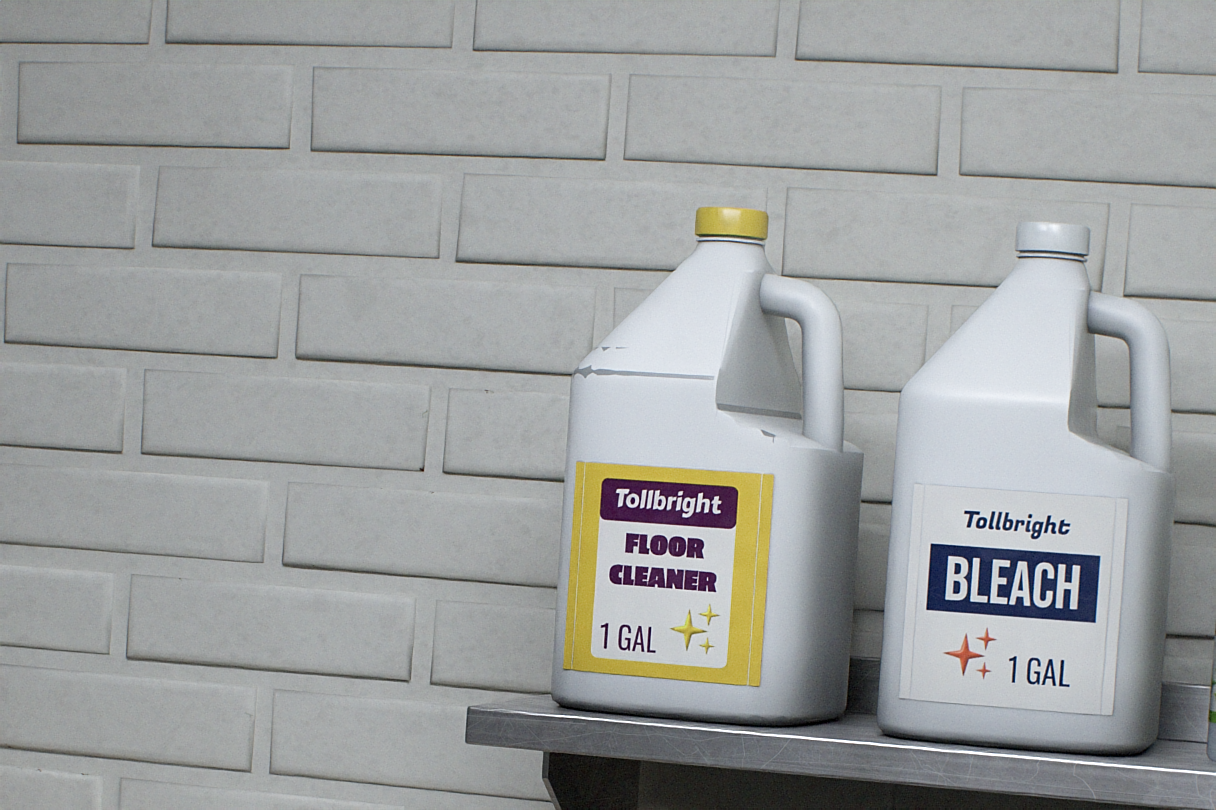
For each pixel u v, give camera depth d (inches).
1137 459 75.31
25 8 89.13
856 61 82.34
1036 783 72.65
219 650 88.04
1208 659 80.17
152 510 88.55
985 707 73.81
